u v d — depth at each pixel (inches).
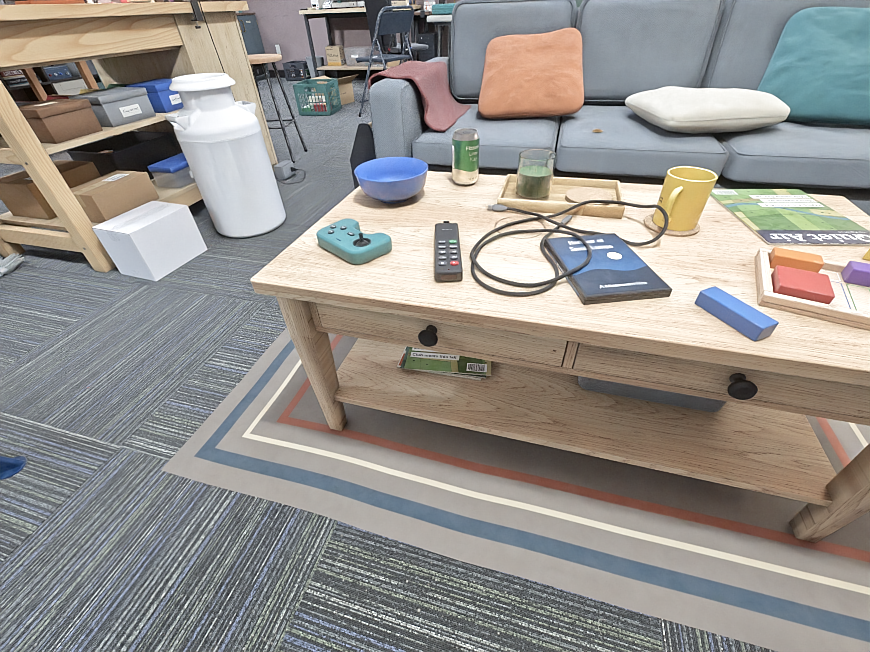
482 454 35.96
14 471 36.21
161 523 32.18
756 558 28.63
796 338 20.29
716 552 29.02
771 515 30.92
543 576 28.24
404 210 34.58
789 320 21.40
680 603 26.68
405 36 136.08
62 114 56.28
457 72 72.85
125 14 59.23
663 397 32.71
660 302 23.04
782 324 21.16
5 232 65.84
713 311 21.82
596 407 33.32
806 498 27.02
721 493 32.41
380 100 56.91
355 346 40.35
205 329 51.69
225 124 60.93
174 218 62.18
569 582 27.89
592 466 34.67
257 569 29.29
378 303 24.52
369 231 31.61
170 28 68.39
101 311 55.68
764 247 27.50
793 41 55.32
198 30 73.35
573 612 26.57
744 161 49.20
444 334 26.68
